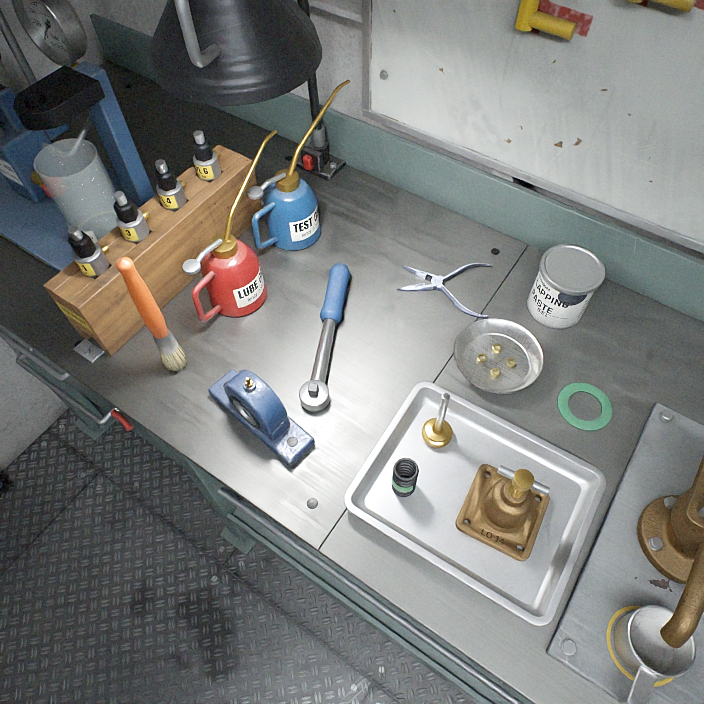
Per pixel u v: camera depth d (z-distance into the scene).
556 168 0.803
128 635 1.449
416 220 0.994
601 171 0.767
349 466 0.747
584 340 0.852
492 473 0.724
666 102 0.657
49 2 0.764
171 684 1.389
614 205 0.792
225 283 0.819
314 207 0.915
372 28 0.810
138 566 1.542
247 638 1.443
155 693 1.378
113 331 0.822
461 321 0.874
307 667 1.407
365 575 0.672
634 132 0.703
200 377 0.823
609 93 0.687
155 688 1.384
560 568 0.658
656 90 0.654
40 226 0.975
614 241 0.856
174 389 0.813
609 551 0.673
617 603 0.641
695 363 0.828
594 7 0.629
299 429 0.757
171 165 1.081
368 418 0.785
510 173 0.850
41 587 1.514
